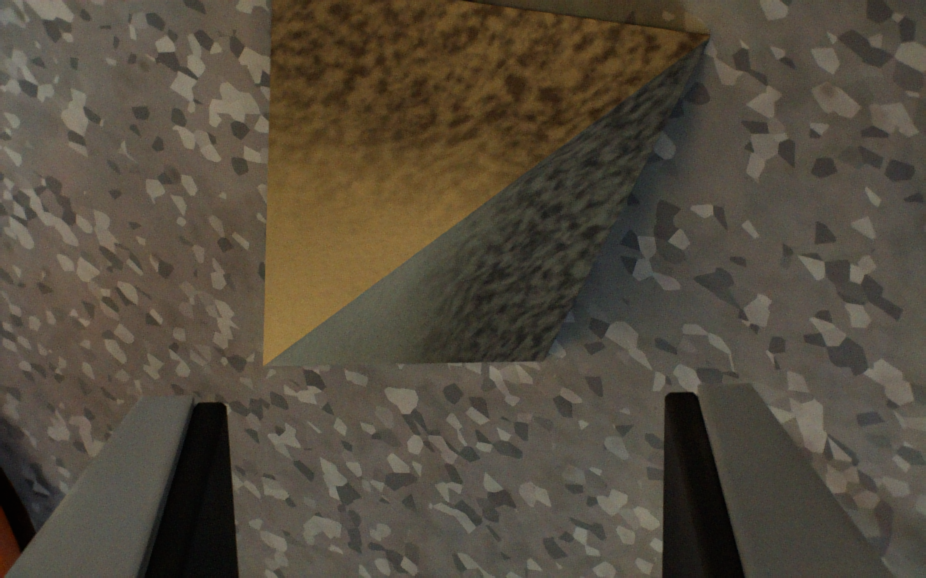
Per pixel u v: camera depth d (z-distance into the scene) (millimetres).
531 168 166
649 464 202
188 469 116
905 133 162
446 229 165
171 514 111
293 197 174
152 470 115
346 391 223
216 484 119
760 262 179
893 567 191
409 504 228
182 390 240
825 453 188
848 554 103
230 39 200
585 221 182
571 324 197
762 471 112
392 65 180
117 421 252
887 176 166
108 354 245
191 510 111
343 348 171
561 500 213
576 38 173
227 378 234
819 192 170
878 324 175
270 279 169
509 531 221
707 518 109
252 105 204
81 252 235
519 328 192
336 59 183
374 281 164
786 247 176
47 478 270
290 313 166
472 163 168
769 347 184
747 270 180
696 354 190
